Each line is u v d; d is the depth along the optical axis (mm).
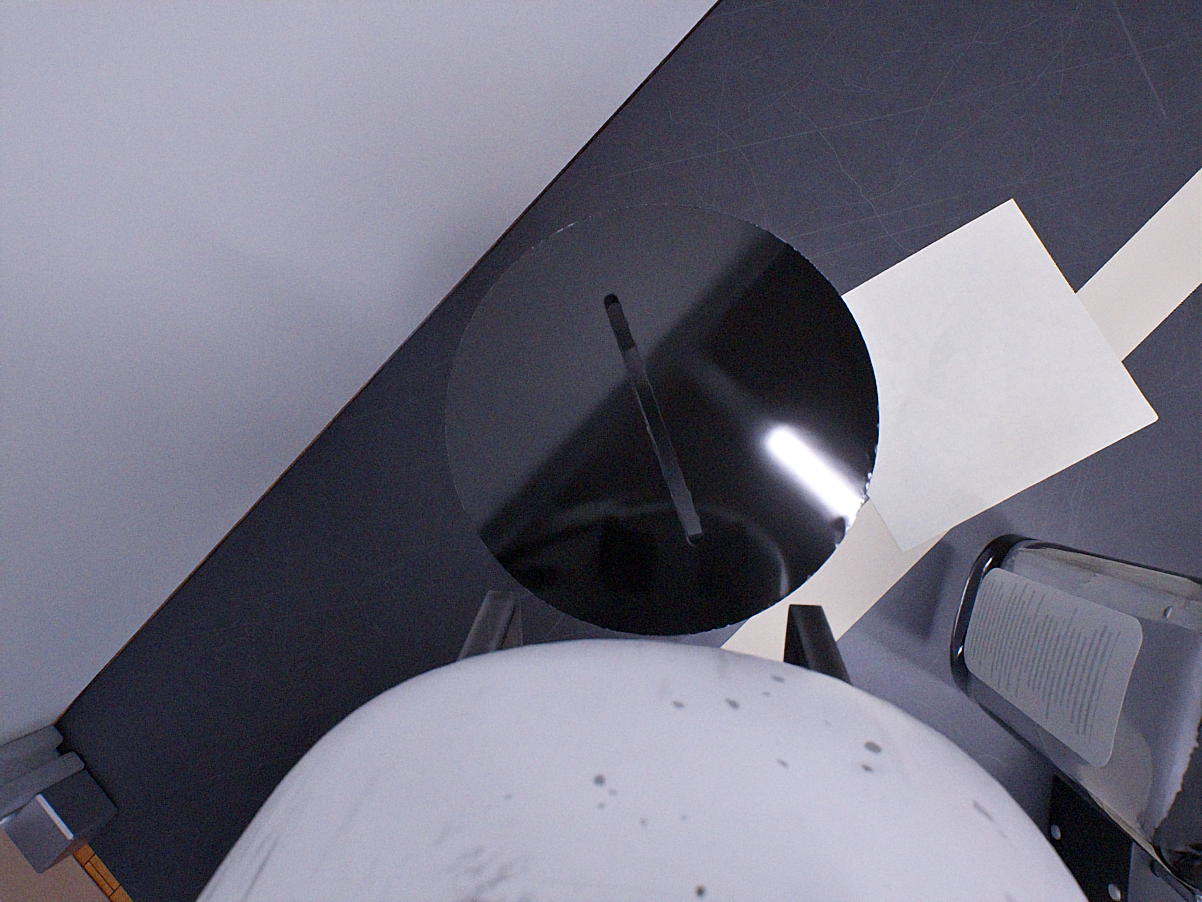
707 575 144
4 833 1140
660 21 288
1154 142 286
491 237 317
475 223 295
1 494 200
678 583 145
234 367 240
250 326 230
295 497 333
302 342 261
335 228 226
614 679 51
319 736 326
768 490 143
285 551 332
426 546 322
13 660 272
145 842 336
